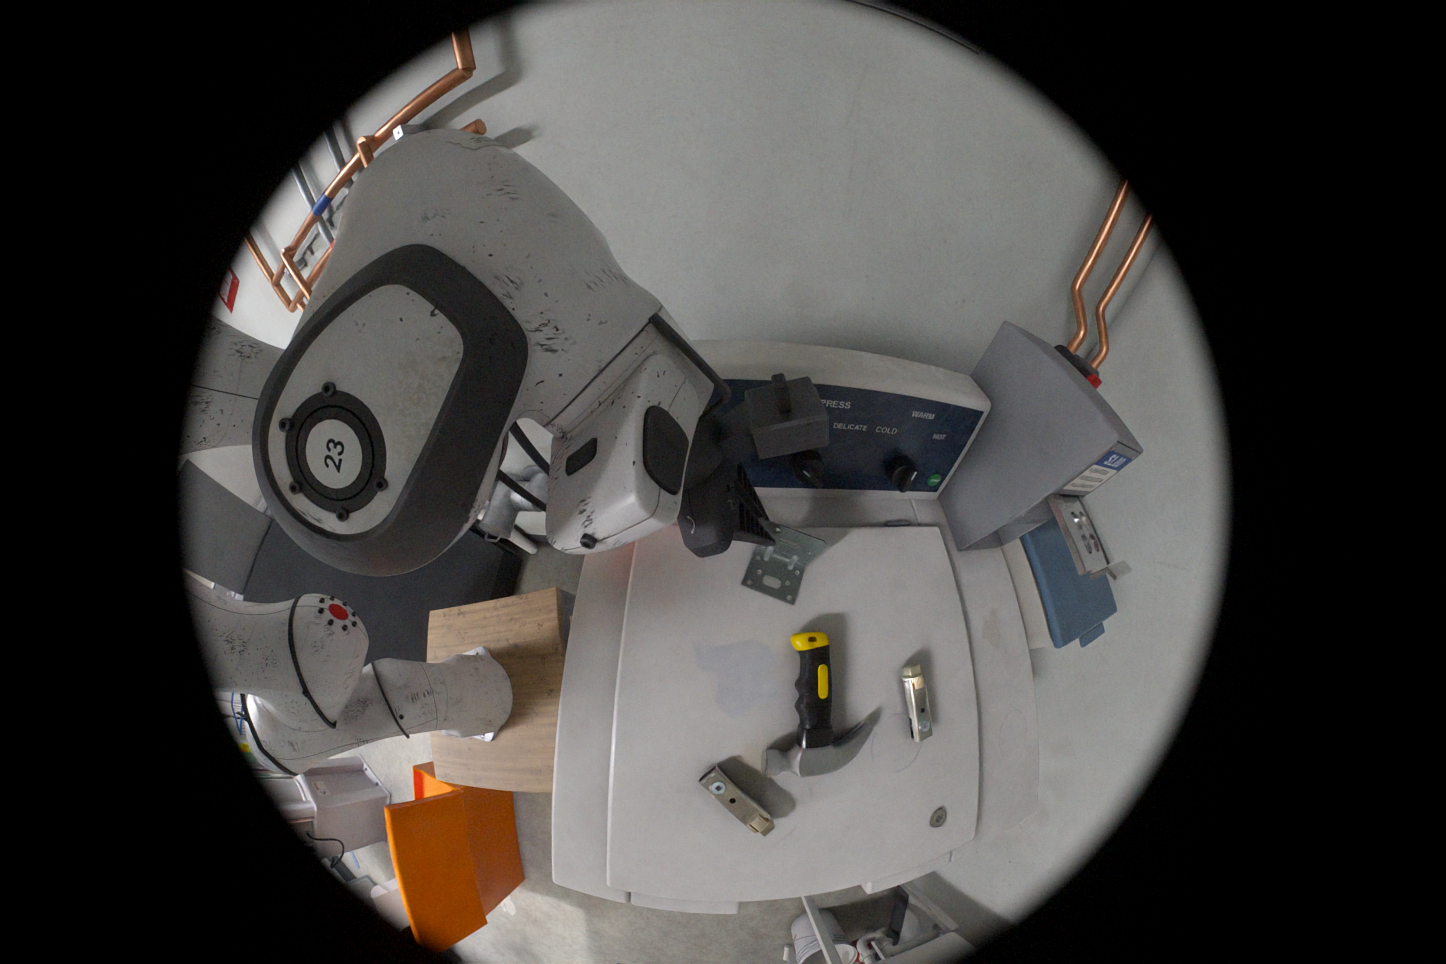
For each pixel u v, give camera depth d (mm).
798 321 365
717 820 157
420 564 63
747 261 292
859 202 198
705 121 136
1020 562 282
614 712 220
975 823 97
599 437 93
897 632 246
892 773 163
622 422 88
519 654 392
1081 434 117
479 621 419
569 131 130
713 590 287
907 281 272
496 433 70
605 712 232
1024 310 230
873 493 356
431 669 238
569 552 106
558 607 447
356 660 113
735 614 272
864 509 353
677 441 99
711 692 230
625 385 93
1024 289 202
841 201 202
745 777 181
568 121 118
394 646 492
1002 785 120
